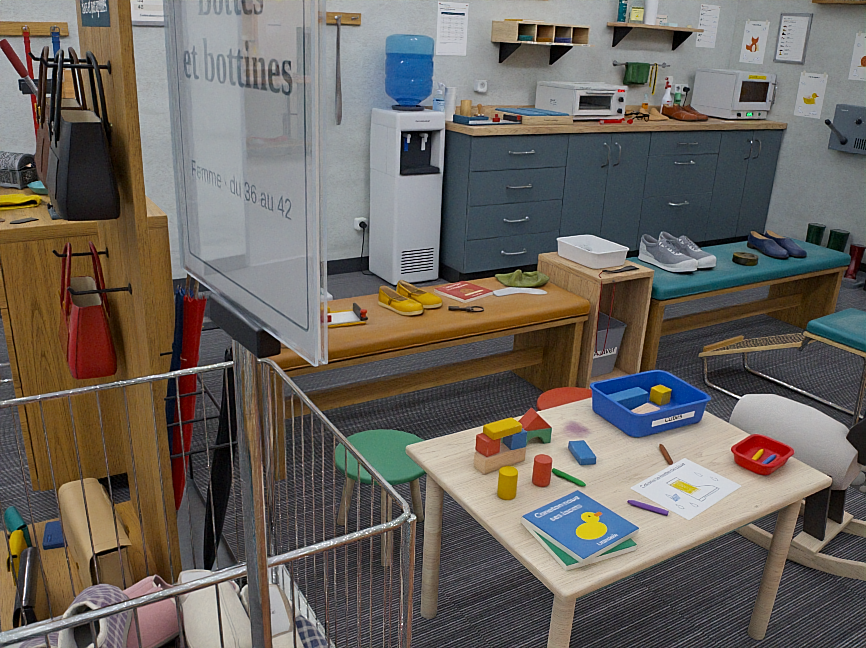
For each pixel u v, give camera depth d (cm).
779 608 197.6
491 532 148.7
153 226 208.3
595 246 324.6
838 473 207.6
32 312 199.2
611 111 468.3
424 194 426.3
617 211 479.1
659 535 147.4
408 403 301.8
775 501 159.8
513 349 330.9
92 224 199.8
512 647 182.1
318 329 40.6
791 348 374.4
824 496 211.2
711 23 546.6
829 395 324.2
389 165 417.7
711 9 542.1
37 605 163.2
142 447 177.8
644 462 173.2
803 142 527.3
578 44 453.7
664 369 343.6
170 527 163.6
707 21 544.0
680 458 175.5
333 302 275.4
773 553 177.9
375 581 202.6
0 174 235.0
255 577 55.8
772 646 184.5
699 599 200.3
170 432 206.6
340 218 446.7
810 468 173.1
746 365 343.5
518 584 203.8
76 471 219.8
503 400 307.7
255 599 56.6
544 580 135.2
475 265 435.5
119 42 128.2
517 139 421.4
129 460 205.8
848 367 354.4
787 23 521.5
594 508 150.4
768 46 538.5
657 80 538.0
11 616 172.7
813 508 214.4
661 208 498.9
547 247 459.0
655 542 145.2
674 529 149.4
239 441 51.9
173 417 204.8
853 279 483.8
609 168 463.6
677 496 160.3
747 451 178.0
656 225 501.8
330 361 238.8
